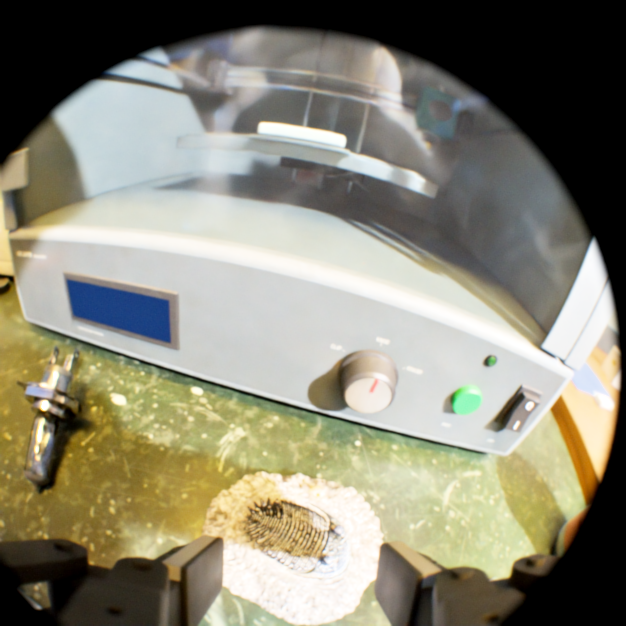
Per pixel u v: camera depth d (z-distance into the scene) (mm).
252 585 106
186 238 143
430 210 423
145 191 253
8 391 166
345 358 159
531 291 176
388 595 66
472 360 142
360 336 151
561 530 127
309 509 136
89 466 146
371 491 168
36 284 178
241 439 184
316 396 182
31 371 186
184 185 294
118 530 123
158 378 210
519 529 145
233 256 140
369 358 150
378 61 255
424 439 206
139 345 190
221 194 258
